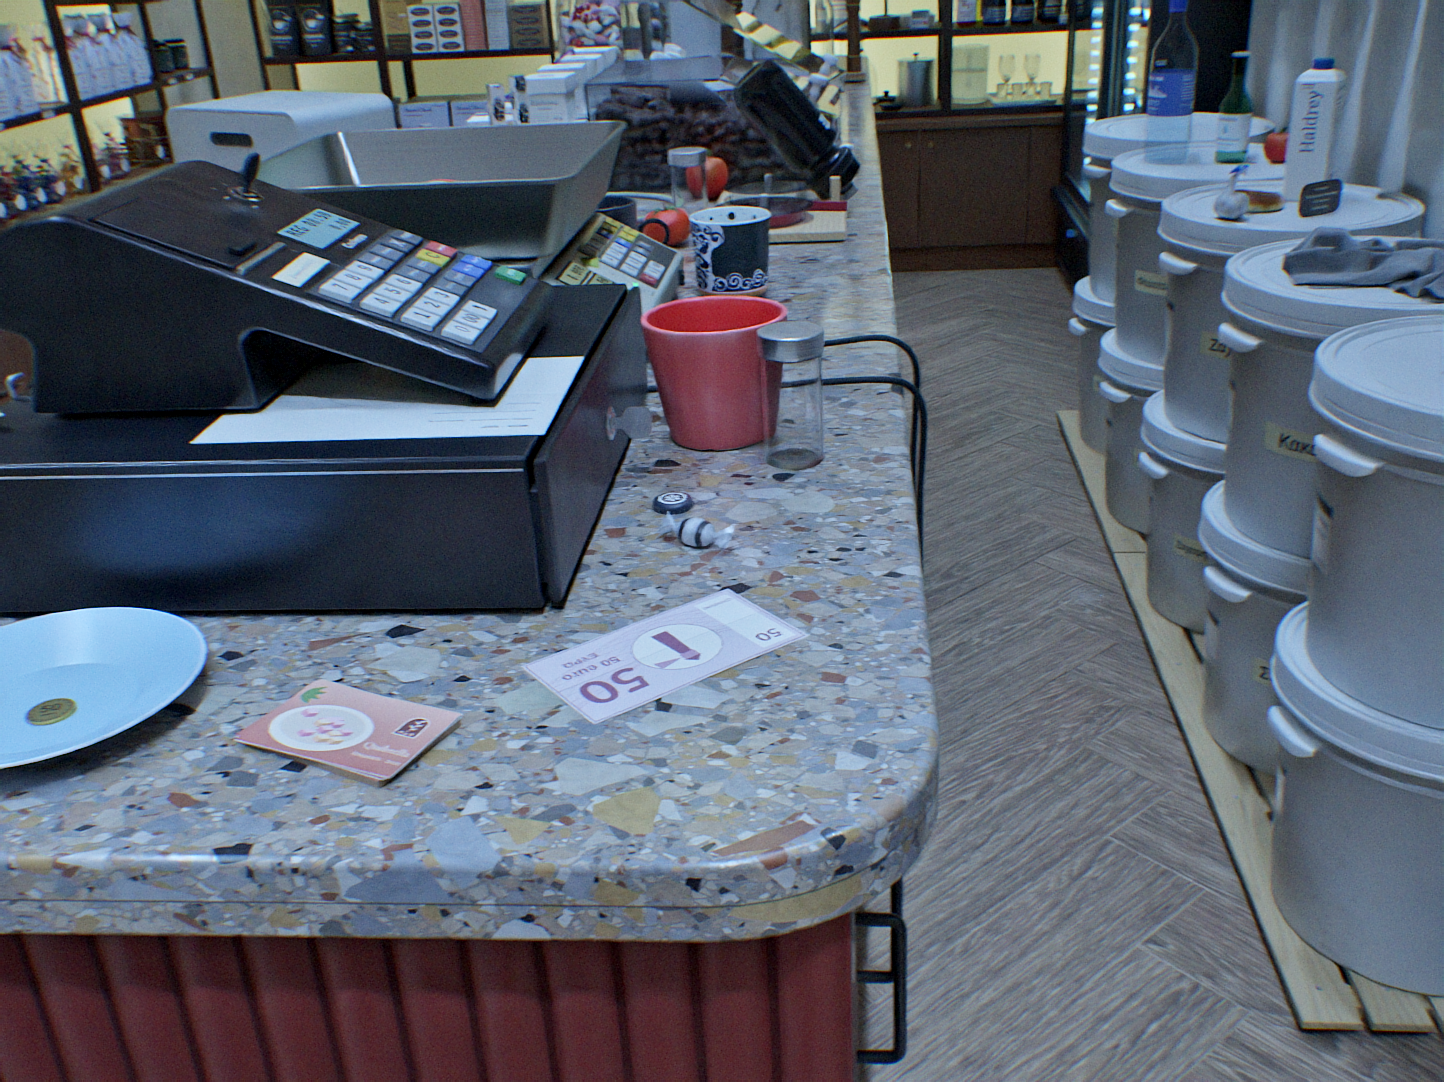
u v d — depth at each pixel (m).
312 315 0.815
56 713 0.713
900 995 0.982
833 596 0.807
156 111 4.972
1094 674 2.536
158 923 0.624
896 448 1.019
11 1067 0.714
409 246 0.948
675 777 0.647
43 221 0.803
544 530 0.778
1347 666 1.657
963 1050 1.729
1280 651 1.761
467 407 0.841
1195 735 2.287
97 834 0.629
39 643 0.772
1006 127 5.036
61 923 0.629
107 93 4.422
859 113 2.611
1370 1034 1.723
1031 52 5.301
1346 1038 1.719
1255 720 2.155
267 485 0.778
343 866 0.603
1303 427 1.932
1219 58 3.513
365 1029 0.684
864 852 0.611
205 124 3.845
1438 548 1.506
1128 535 3.000
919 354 4.356
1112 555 2.938
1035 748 2.327
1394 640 1.585
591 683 0.729
